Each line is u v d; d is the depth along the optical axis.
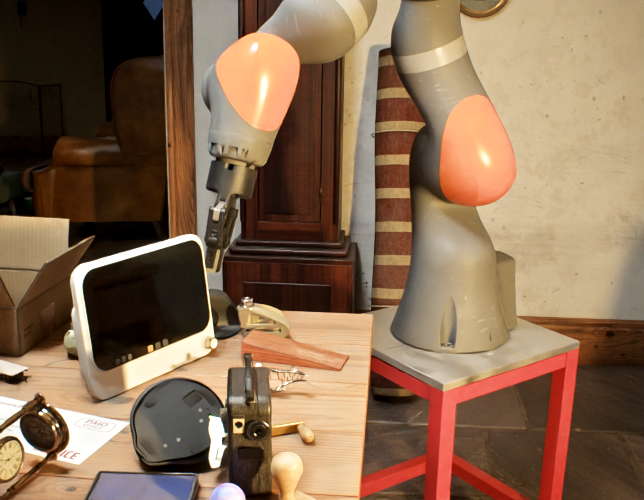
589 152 2.933
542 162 2.957
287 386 1.144
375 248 2.799
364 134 2.986
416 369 1.543
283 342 1.248
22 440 0.978
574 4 2.802
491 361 1.583
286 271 2.869
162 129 4.287
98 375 1.079
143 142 4.304
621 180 2.949
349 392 1.128
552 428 1.736
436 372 1.531
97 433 1.001
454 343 1.630
